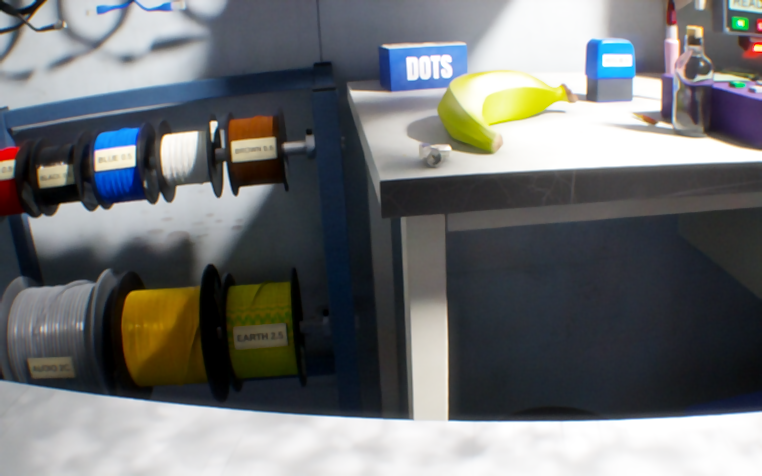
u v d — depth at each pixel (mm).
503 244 1114
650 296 1179
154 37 942
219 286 982
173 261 1077
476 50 992
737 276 863
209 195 1042
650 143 527
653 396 1270
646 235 1132
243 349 861
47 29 852
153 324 858
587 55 712
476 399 1226
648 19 988
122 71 955
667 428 420
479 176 460
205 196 1042
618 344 1212
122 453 433
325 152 698
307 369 1107
